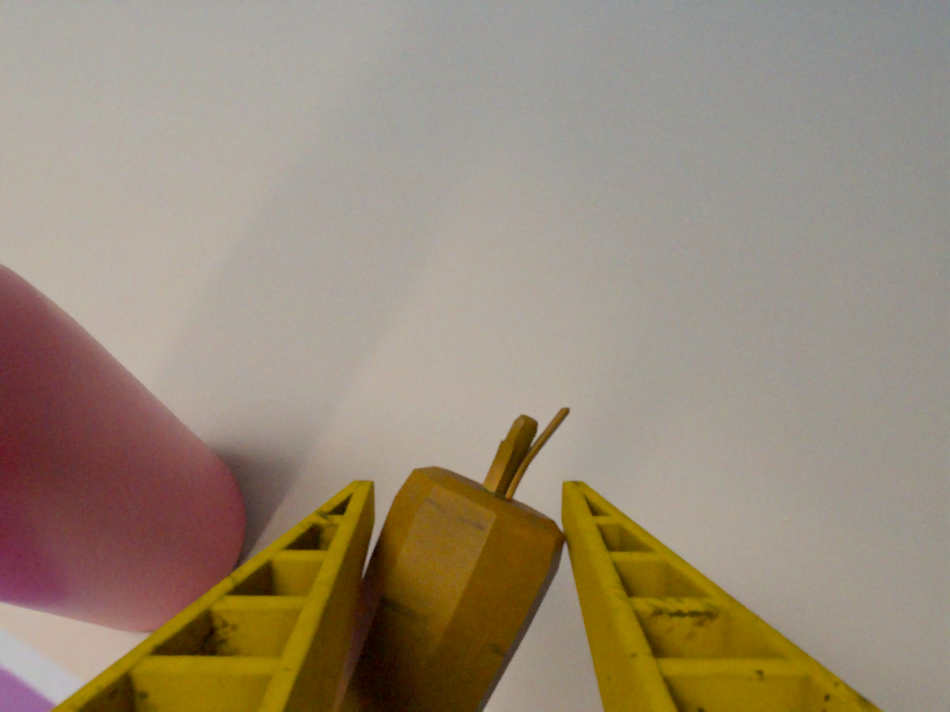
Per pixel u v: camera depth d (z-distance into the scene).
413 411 0.312
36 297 0.173
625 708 0.092
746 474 0.296
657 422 0.306
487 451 0.304
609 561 0.116
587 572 0.121
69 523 0.183
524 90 0.377
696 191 0.349
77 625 0.284
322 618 0.100
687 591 0.111
